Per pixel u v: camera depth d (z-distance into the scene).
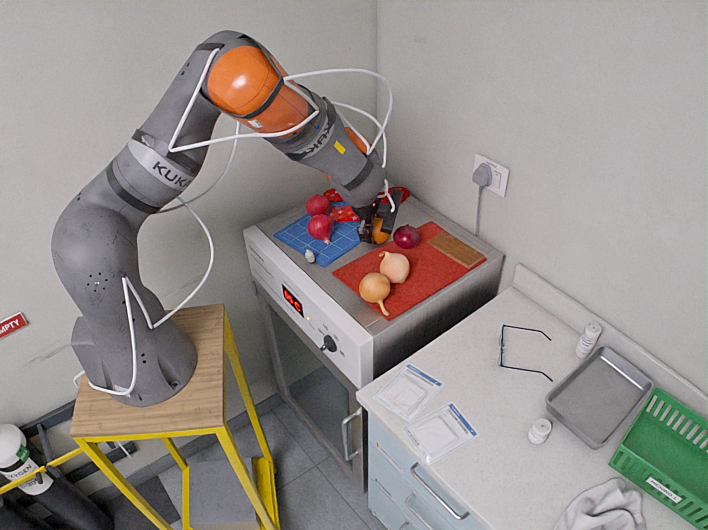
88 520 1.443
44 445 1.238
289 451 1.944
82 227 0.763
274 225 1.476
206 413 0.980
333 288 1.260
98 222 0.779
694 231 0.872
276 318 1.679
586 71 0.938
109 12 0.920
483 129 1.264
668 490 0.805
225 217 1.438
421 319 1.235
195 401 1.003
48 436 1.373
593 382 1.116
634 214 0.989
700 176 0.815
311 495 1.789
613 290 1.120
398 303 1.208
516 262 1.373
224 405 1.025
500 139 1.231
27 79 0.875
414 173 1.585
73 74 0.942
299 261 1.345
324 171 1.005
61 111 0.967
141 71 1.049
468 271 1.299
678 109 0.798
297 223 1.478
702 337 0.935
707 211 0.829
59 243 0.754
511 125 1.181
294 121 0.823
